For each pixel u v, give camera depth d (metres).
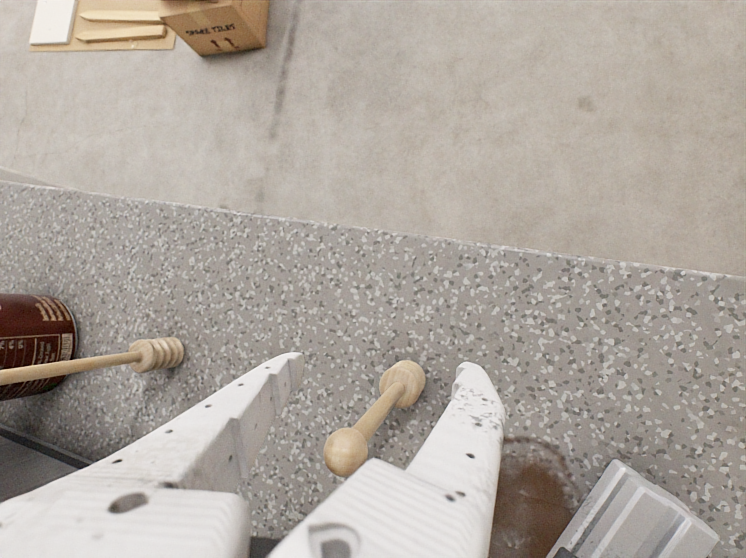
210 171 1.358
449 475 0.062
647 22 1.006
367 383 0.205
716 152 0.937
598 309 0.177
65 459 0.232
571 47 1.053
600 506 0.160
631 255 0.969
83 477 0.060
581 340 0.178
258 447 0.090
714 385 0.162
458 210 1.101
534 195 1.047
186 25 1.254
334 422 0.208
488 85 1.108
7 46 1.735
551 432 0.178
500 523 0.180
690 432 0.163
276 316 0.223
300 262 0.222
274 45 1.328
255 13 1.268
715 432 0.161
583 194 1.012
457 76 1.136
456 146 1.119
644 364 0.170
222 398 0.086
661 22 0.996
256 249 0.231
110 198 0.268
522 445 0.181
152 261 0.252
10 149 1.667
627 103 1.002
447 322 0.196
